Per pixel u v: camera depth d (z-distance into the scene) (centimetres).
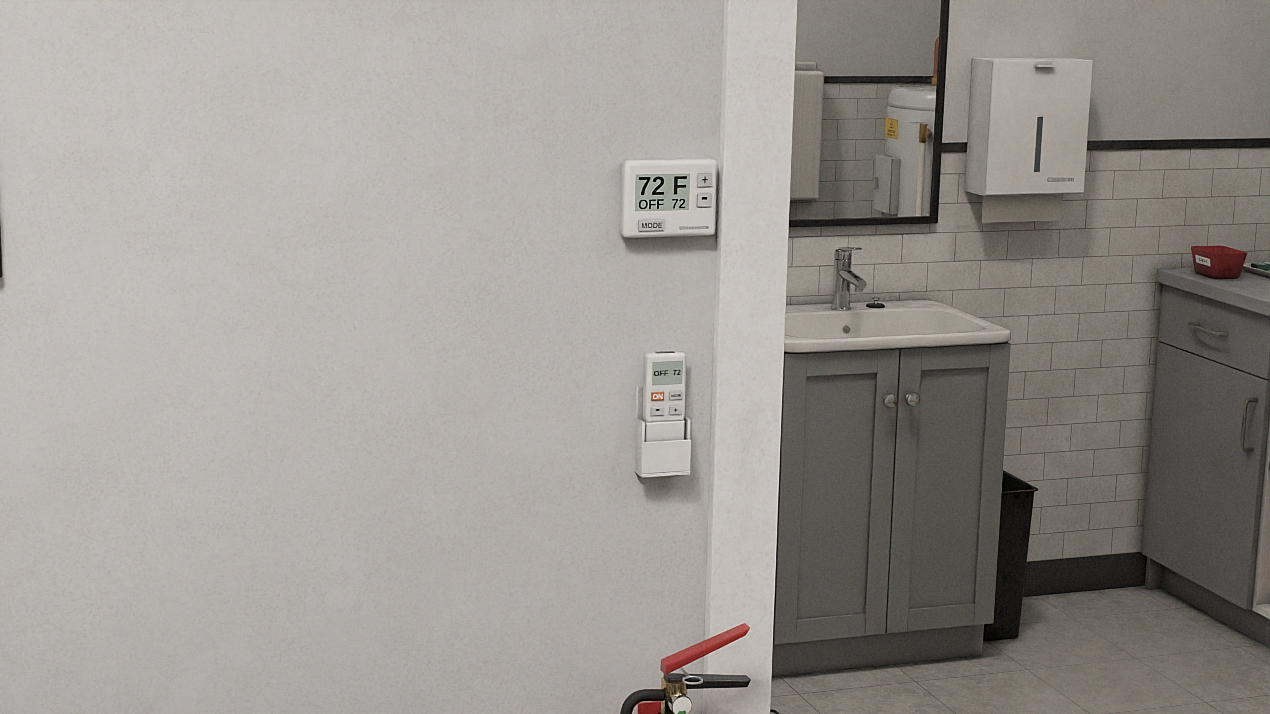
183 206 230.3
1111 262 540.0
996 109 506.5
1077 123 514.6
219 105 229.3
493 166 240.9
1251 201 550.0
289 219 234.5
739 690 264.1
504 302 244.9
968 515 493.0
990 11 513.6
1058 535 552.5
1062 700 479.0
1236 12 536.5
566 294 247.2
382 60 234.1
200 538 238.9
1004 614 517.0
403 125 236.5
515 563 252.3
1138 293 544.7
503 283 244.3
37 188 224.9
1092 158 531.6
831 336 504.6
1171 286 539.9
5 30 220.4
